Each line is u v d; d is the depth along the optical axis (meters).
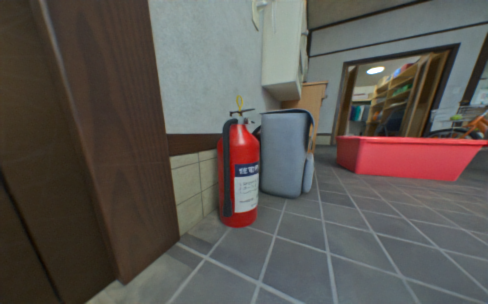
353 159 0.850
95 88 0.163
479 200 0.514
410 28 2.044
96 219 0.195
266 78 0.682
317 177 0.757
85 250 0.189
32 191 0.146
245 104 0.562
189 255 0.273
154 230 0.251
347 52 2.392
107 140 0.178
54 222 0.162
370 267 0.254
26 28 0.133
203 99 0.343
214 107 0.385
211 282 0.225
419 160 0.724
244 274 0.239
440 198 0.527
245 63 0.521
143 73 0.206
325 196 0.532
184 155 0.302
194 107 0.320
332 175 0.795
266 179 0.521
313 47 2.573
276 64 0.649
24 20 0.132
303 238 0.320
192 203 0.342
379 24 2.163
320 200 0.502
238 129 0.316
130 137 0.200
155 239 0.255
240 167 0.305
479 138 1.227
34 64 0.139
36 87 0.141
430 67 2.173
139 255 0.231
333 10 2.135
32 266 0.162
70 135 0.165
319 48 2.540
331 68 2.532
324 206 0.460
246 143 0.299
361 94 4.379
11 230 0.147
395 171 0.769
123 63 0.183
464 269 0.252
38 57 0.140
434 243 0.311
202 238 0.317
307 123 0.448
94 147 0.167
